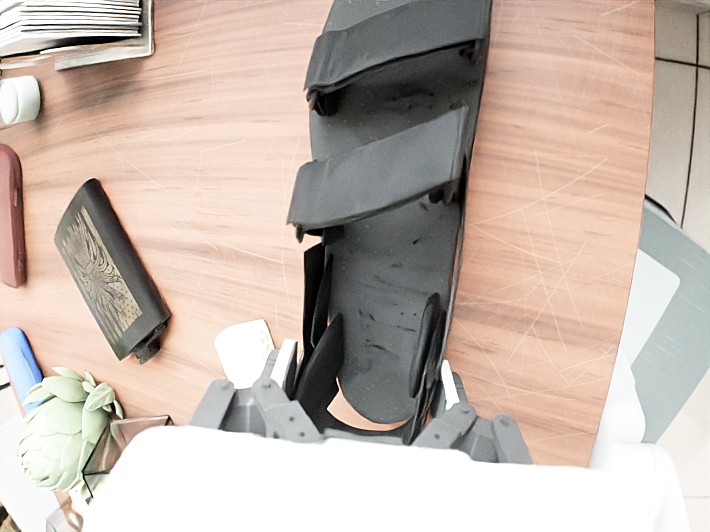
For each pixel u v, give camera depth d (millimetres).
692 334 595
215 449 59
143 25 285
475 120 209
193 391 384
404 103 219
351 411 322
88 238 348
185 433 62
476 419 183
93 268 355
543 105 215
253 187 296
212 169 304
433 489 54
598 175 214
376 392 274
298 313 313
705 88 700
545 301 245
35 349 498
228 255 321
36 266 437
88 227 345
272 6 253
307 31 251
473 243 252
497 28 212
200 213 320
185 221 328
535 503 53
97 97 328
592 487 56
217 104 288
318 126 240
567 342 247
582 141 213
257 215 301
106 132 334
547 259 238
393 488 54
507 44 213
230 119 287
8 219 403
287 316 317
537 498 54
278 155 282
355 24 195
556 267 237
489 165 236
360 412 283
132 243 358
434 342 194
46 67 344
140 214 344
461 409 178
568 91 208
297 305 311
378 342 263
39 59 263
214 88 285
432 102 214
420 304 245
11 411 2454
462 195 212
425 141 165
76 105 340
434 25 170
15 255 425
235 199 304
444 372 209
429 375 185
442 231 230
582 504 53
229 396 173
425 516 50
